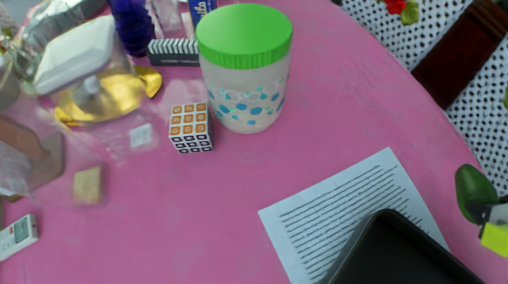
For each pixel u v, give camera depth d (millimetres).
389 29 643
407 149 360
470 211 197
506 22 548
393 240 291
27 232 281
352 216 313
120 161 361
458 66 868
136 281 278
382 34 677
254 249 299
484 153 552
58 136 373
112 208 325
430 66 1042
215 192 336
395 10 572
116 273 282
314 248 296
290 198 328
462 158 337
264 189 337
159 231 311
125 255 294
